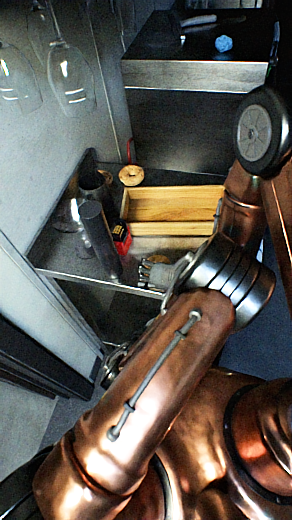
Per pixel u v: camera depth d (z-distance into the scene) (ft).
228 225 1.451
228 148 4.176
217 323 1.009
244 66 3.276
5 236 2.363
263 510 1.286
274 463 1.172
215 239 1.089
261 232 1.430
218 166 4.474
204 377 1.643
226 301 1.029
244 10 4.044
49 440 4.533
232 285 1.037
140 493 1.180
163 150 4.494
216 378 1.634
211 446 1.425
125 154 4.614
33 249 2.667
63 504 0.840
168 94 3.758
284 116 0.928
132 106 4.024
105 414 0.931
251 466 1.300
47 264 2.758
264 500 1.305
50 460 0.922
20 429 4.653
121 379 0.990
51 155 2.775
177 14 4.189
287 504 1.312
